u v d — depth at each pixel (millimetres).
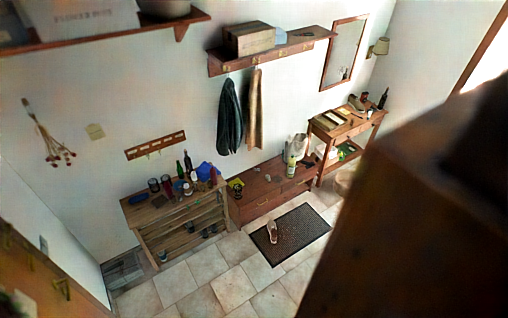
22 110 1415
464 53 2272
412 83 2739
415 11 2465
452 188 413
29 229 1430
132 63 1578
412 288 543
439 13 2314
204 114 2101
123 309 2275
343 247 698
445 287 473
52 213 1867
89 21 1134
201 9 1612
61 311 1339
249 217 2860
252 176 2761
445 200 411
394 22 2660
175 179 2277
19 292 1071
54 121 1532
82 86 1504
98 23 1154
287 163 2905
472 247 403
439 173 434
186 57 1740
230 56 1706
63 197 1853
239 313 2265
